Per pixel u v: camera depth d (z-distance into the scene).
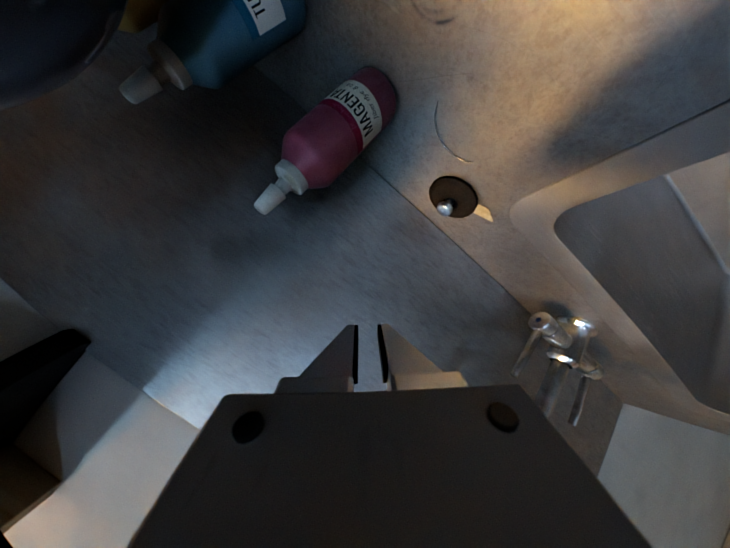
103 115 0.225
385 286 0.294
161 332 0.220
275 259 0.260
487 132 0.177
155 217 0.231
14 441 0.173
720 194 0.252
